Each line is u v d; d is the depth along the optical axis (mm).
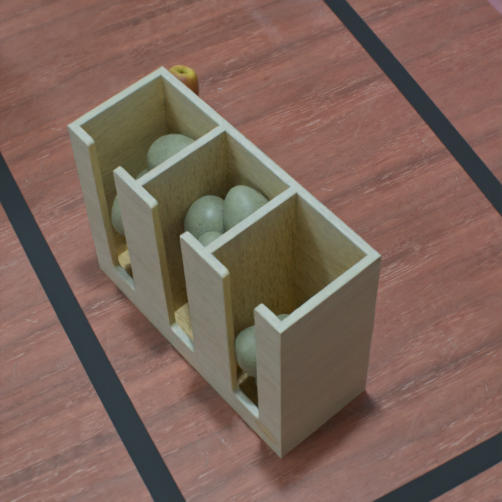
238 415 1286
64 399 1304
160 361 1331
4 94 1602
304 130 1539
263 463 1249
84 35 1669
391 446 1256
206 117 1202
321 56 1624
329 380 1199
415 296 1374
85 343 1349
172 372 1322
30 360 1337
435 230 1432
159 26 1674
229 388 1257
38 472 1249
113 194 1317
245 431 1274
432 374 1309
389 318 1356
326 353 1143
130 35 1665
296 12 1683
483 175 1483
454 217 1444
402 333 1343
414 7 1684
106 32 1671
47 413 1294
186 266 1138
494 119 1543
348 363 1206
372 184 1480
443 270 1395
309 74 1603
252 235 1123
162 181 1162
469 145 1515
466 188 1471
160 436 1273
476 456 1244
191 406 1295
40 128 1559
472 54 1621
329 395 1229
